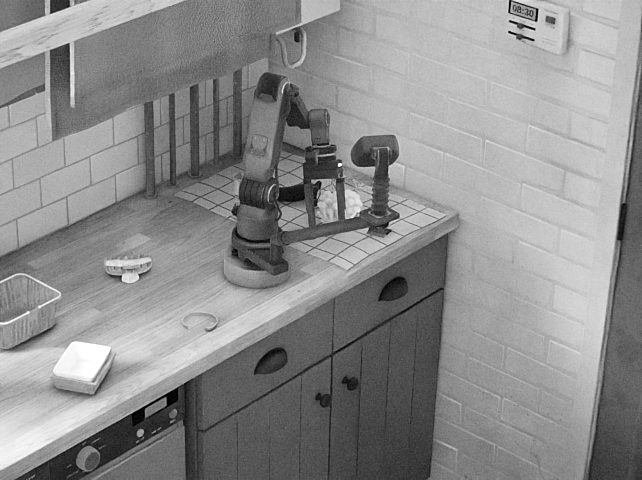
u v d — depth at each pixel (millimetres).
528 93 3684
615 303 3736
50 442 3107
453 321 4108
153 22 2004
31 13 2048
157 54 2029
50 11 1928
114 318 3497
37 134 3666
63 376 3234
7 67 2040
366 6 3913
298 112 3630
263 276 3603
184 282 3635
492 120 3782
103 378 3290
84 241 3784
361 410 3972
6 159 3617
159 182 4038
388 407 4064
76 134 3759
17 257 3713
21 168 3663
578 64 3557
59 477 3254
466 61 3767
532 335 3945
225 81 4093
